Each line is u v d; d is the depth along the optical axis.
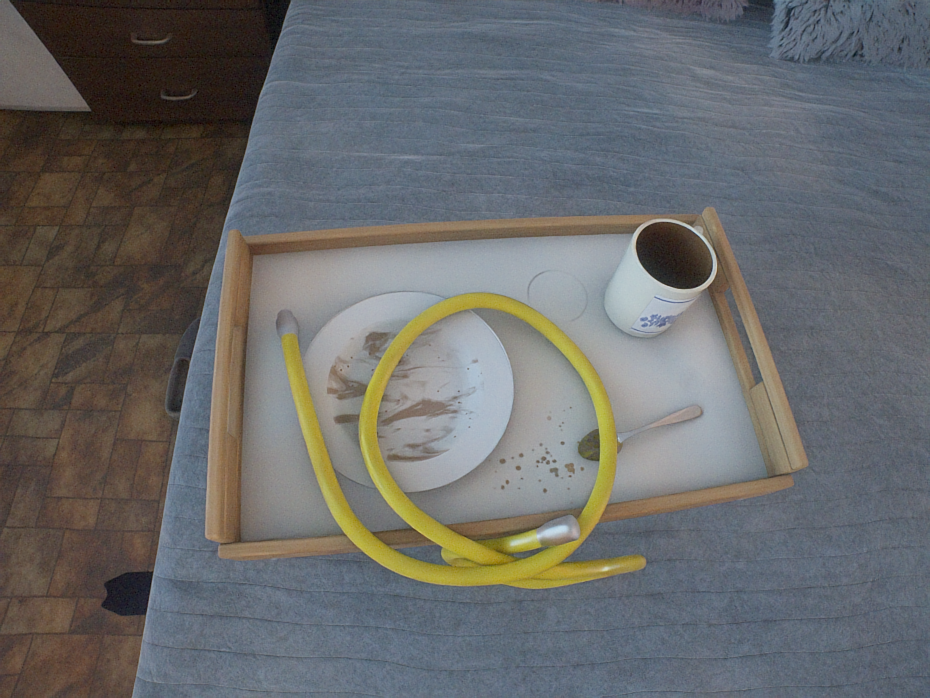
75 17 1.160
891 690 0.573
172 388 1.153
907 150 1.003
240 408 0.445
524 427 0.467
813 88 1.062
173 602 0.558
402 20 1.035
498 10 1.076
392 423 0.454
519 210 0.834
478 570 0.385
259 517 0.415
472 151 0.872
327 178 0.833
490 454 0.454
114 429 1.138
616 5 1.127
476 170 0.854
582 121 0.934
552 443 0.463
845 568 0.624
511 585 0.589
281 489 0.427
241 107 1.440
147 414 1.160
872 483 0.680
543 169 0.867
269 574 0.582
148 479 1.099
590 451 0.459
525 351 0.498
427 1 1.073
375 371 0.454
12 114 1.529
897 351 0.783
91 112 1.556
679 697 0.551
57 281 1.287
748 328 0.481
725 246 0.513
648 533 0.636
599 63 1.016
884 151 0.993
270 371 0.470
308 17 1.015
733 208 0.879
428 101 0.921
